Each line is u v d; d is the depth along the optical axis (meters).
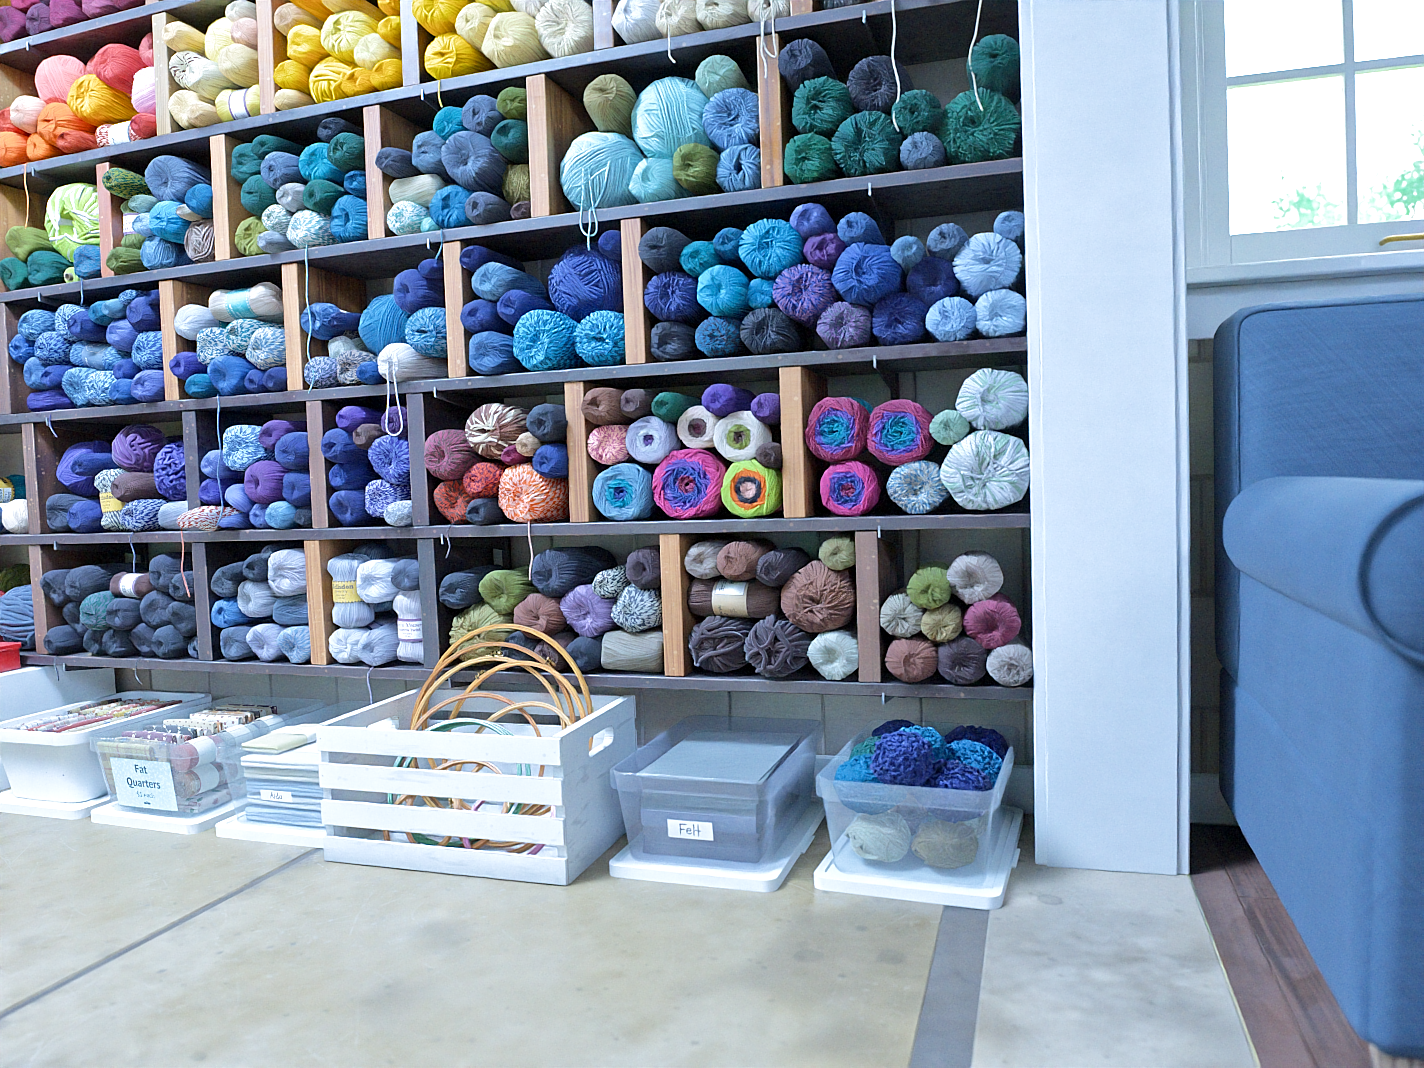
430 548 1.912
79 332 2.127
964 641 1.606
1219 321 1.665
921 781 1.482
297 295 1.972
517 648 1.856
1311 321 1.446
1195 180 1.660
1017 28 1.651
